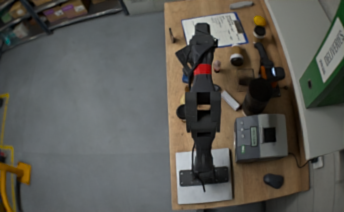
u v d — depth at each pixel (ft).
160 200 5.786
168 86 3.648
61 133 6.954
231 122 3.288
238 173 3.007
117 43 7.861
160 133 6.468
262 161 3.004
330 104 1.439
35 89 7.823
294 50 1.681
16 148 7.050
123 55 7.623
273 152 2.617
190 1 4.250
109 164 6.356
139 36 7.813
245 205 5.366
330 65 1.034
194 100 1.904
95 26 8.387
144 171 6.144
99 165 6.386
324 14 1.774
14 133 7.301
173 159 3.229
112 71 7.461
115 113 6.900
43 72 8.046
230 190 2.885
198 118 2.018
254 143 2.737
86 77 7.558
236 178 2.986
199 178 2.612
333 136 1.370
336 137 1.360
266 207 4.888
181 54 2.929
